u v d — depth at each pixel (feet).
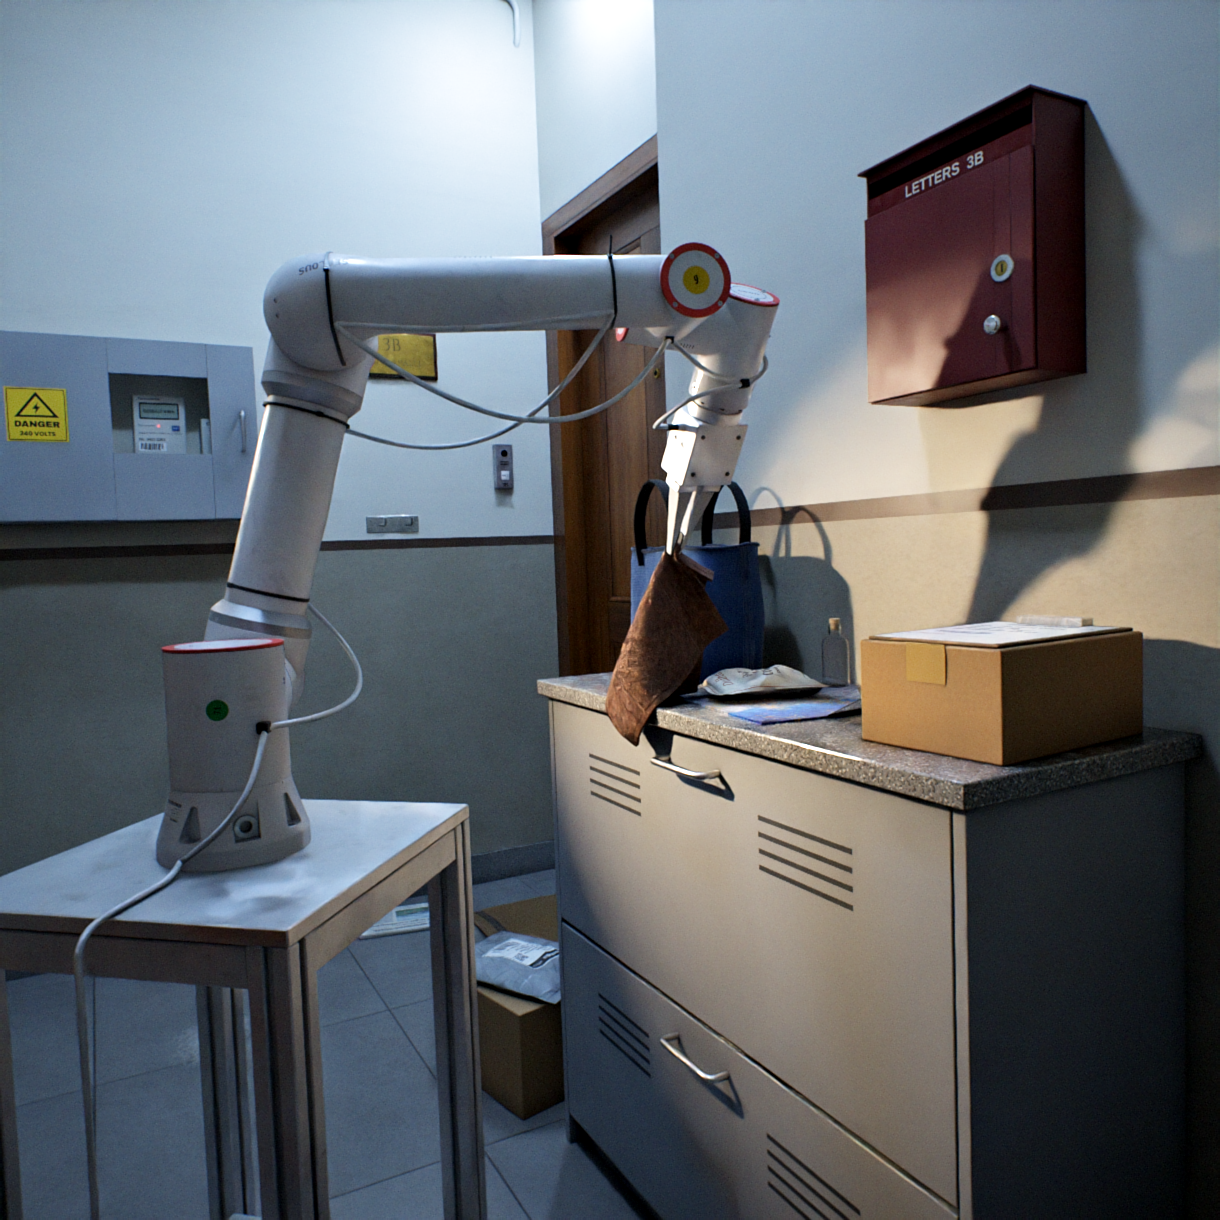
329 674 9.225
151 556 8.460
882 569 4.616
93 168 8.157
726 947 3.978
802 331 5.028
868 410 4.639
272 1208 2.574
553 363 10.046
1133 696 3.307
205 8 8.528
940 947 2.941
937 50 4.148
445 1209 3.712
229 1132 3.925
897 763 3.040
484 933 8.624
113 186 8.232
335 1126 5.782
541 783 10.326
